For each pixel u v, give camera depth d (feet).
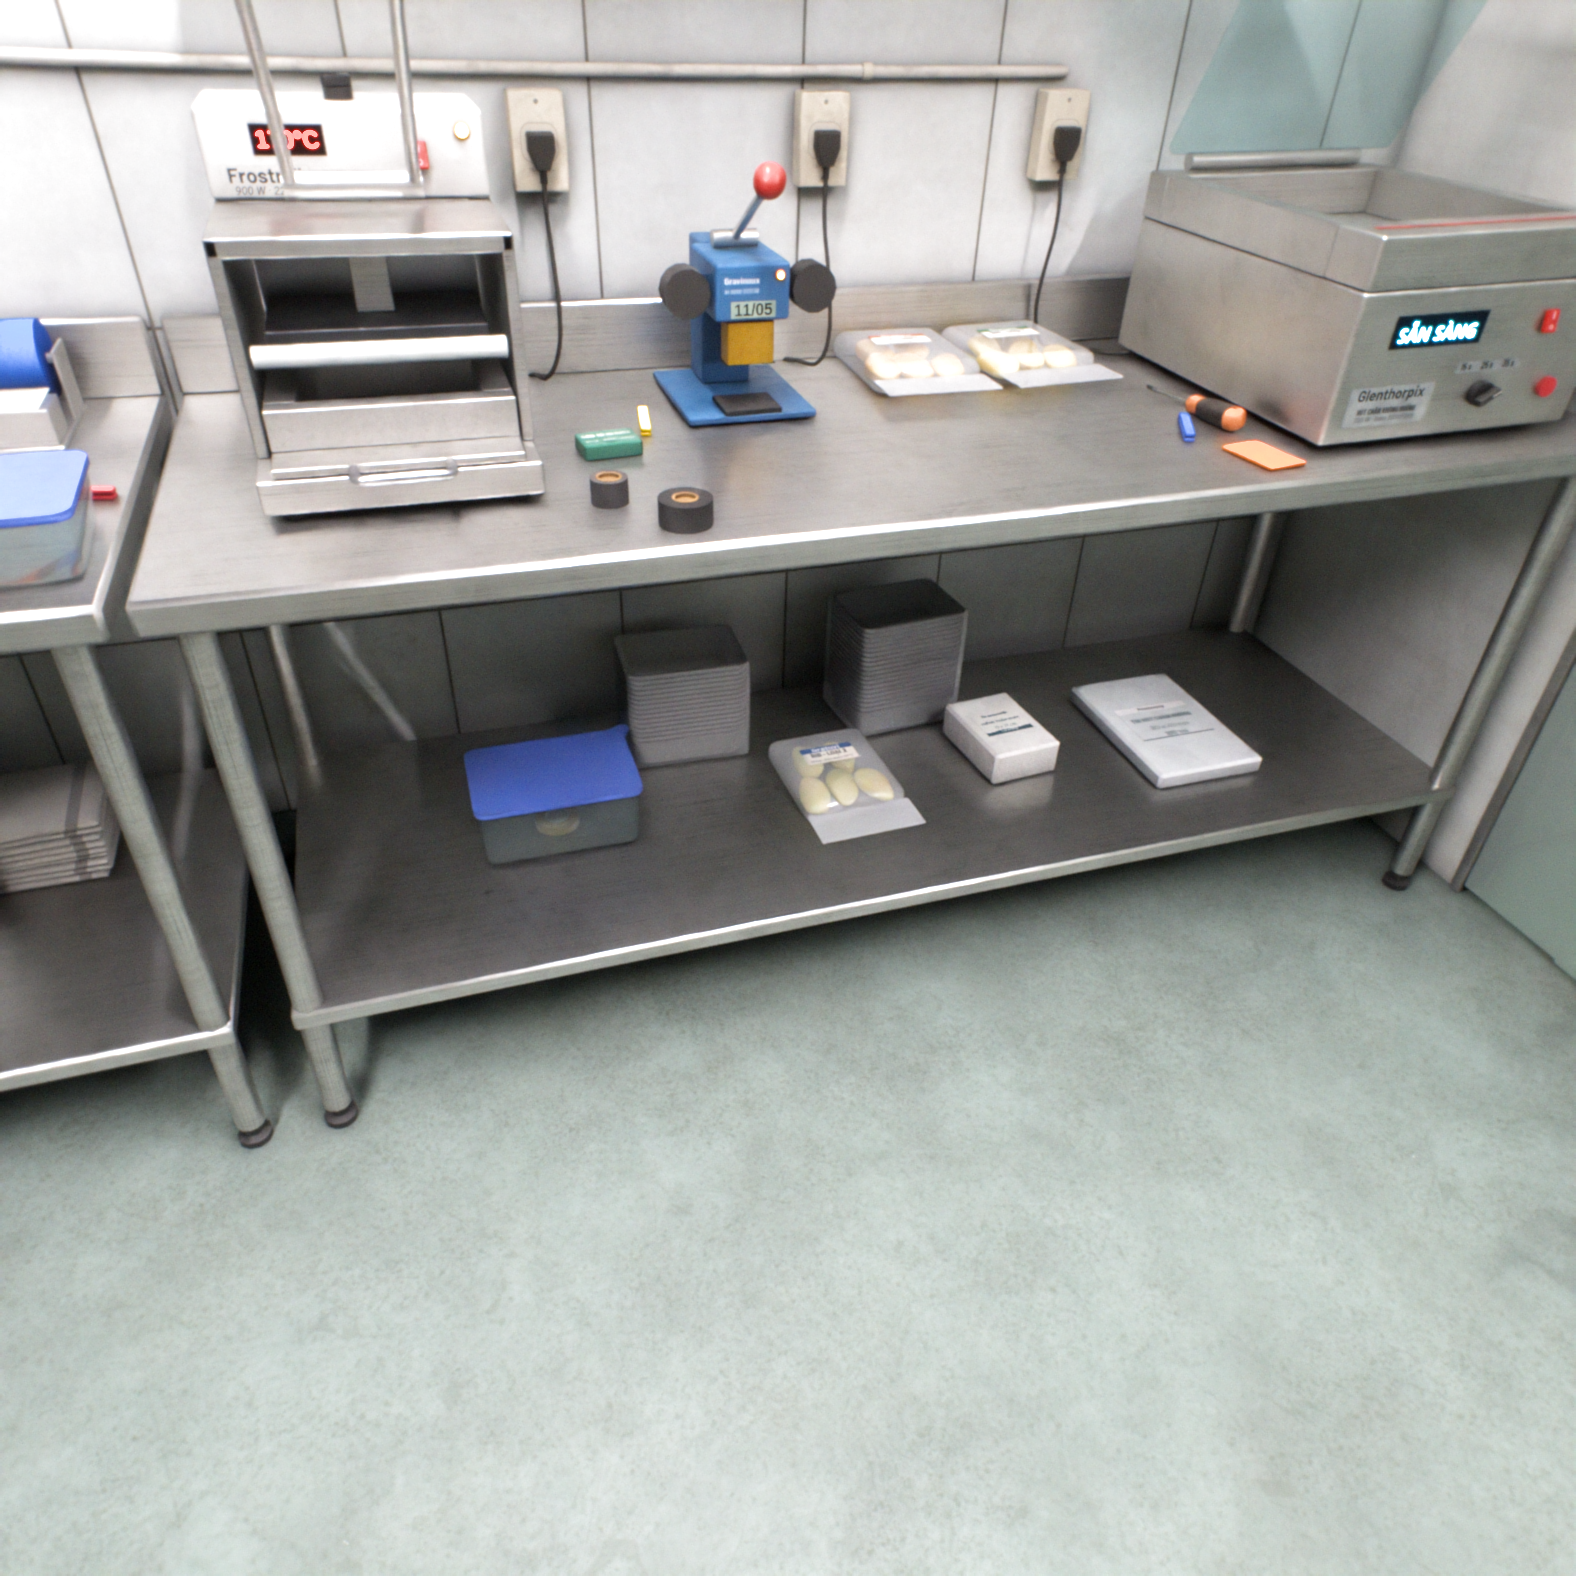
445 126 4.323
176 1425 4.236
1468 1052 5.861
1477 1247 4.976
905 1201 5.054
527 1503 4.052
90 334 4.991
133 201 4.841
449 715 6.621
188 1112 5.333
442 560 3.943
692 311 4.855
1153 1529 4.048
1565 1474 4.254
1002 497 4.555
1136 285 6.009
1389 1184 5.212
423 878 5.561
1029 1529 4.033
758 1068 5.626
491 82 4.984
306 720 6.137
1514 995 6.196
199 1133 5.242
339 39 4.748
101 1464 4.129
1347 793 6.363
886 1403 4.357
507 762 5.775
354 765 6.300
